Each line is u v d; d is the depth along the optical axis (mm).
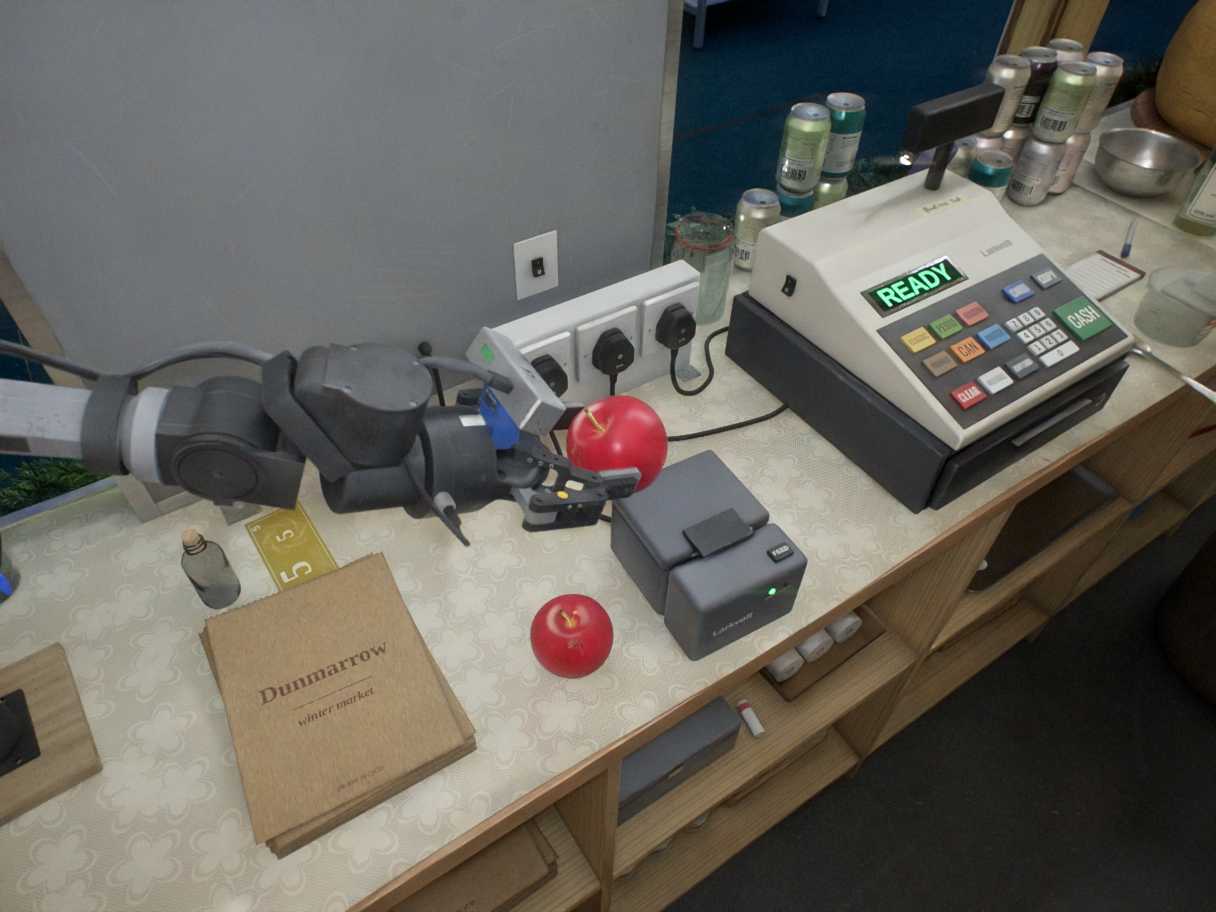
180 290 768
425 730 715
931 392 866
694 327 1011
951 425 850
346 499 493
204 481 473
